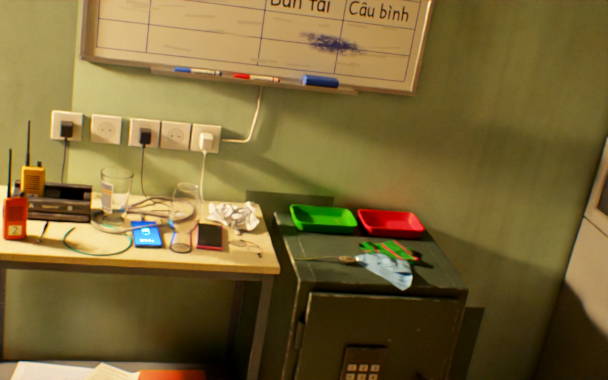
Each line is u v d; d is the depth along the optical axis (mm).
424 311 2365
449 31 2564
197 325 2787
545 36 2633
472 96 2663
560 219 2908
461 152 2732
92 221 2326
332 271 2350
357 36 2500
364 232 2635
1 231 2207
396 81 2580
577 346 2881
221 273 2262
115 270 2197
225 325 2808
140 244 2245
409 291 2356
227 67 2459
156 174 2556
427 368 2445
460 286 2394
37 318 2662
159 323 2755
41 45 2344
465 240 2865
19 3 2290
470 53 2606
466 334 3019
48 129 2438
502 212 2851
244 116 2540
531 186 2834
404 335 2383
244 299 2784
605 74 2726
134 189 2560
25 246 2153
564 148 2802
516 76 2666
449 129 2692
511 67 2651
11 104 2390
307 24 2457
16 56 2342
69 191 2368
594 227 2836
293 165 2633
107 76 2413
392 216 2738
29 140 2257
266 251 2353
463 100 2662
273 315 2554
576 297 2910
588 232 2869
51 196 2315
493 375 3116
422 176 2738
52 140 2453
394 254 2499
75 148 2475
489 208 2835
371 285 2324
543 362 3088
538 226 2901
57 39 2346
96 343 2738
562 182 2852
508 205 2845
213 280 2734
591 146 2820
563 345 2966
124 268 2200
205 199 2619
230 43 2434
